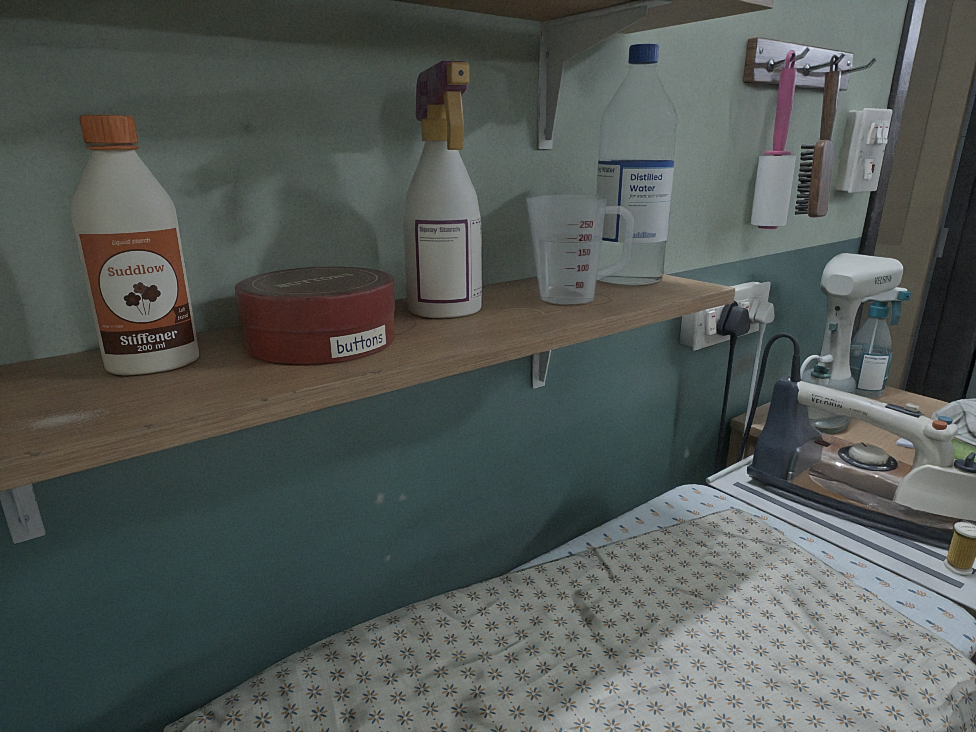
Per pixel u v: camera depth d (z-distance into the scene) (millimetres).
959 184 1874
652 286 722
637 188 680
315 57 553
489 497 835
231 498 615
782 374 1249
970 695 551
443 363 489
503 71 673
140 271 427
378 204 626
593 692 546
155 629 604
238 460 609
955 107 1818
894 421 776
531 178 734
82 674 573
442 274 574
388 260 650
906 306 2023
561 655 586
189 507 592
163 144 500
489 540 858
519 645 597
